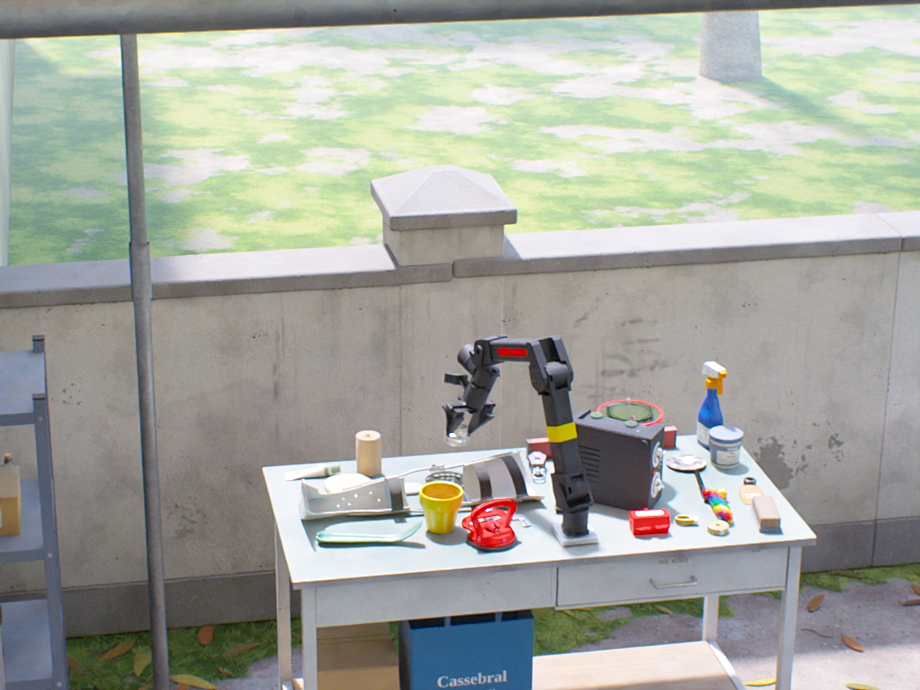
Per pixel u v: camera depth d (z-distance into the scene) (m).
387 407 5.647
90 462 5.544
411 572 4.480
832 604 5.907
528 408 5.725
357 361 5.582
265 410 5.584
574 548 4.585
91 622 5.708
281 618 5.104
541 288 5.603
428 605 4.553
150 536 5.043
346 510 4.751
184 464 5.597
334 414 5.626
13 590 5.637
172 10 1.414
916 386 5.933
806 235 5.724
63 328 5.395
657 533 4.652
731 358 5.786
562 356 4.591
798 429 5.908
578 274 5.608
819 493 5.997
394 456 5.705
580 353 5.694
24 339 5.386
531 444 5.028
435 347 5.604
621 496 4.763
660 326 5.710
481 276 5.543
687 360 5.763
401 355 5.596
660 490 4.814
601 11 1.475
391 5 1.441
